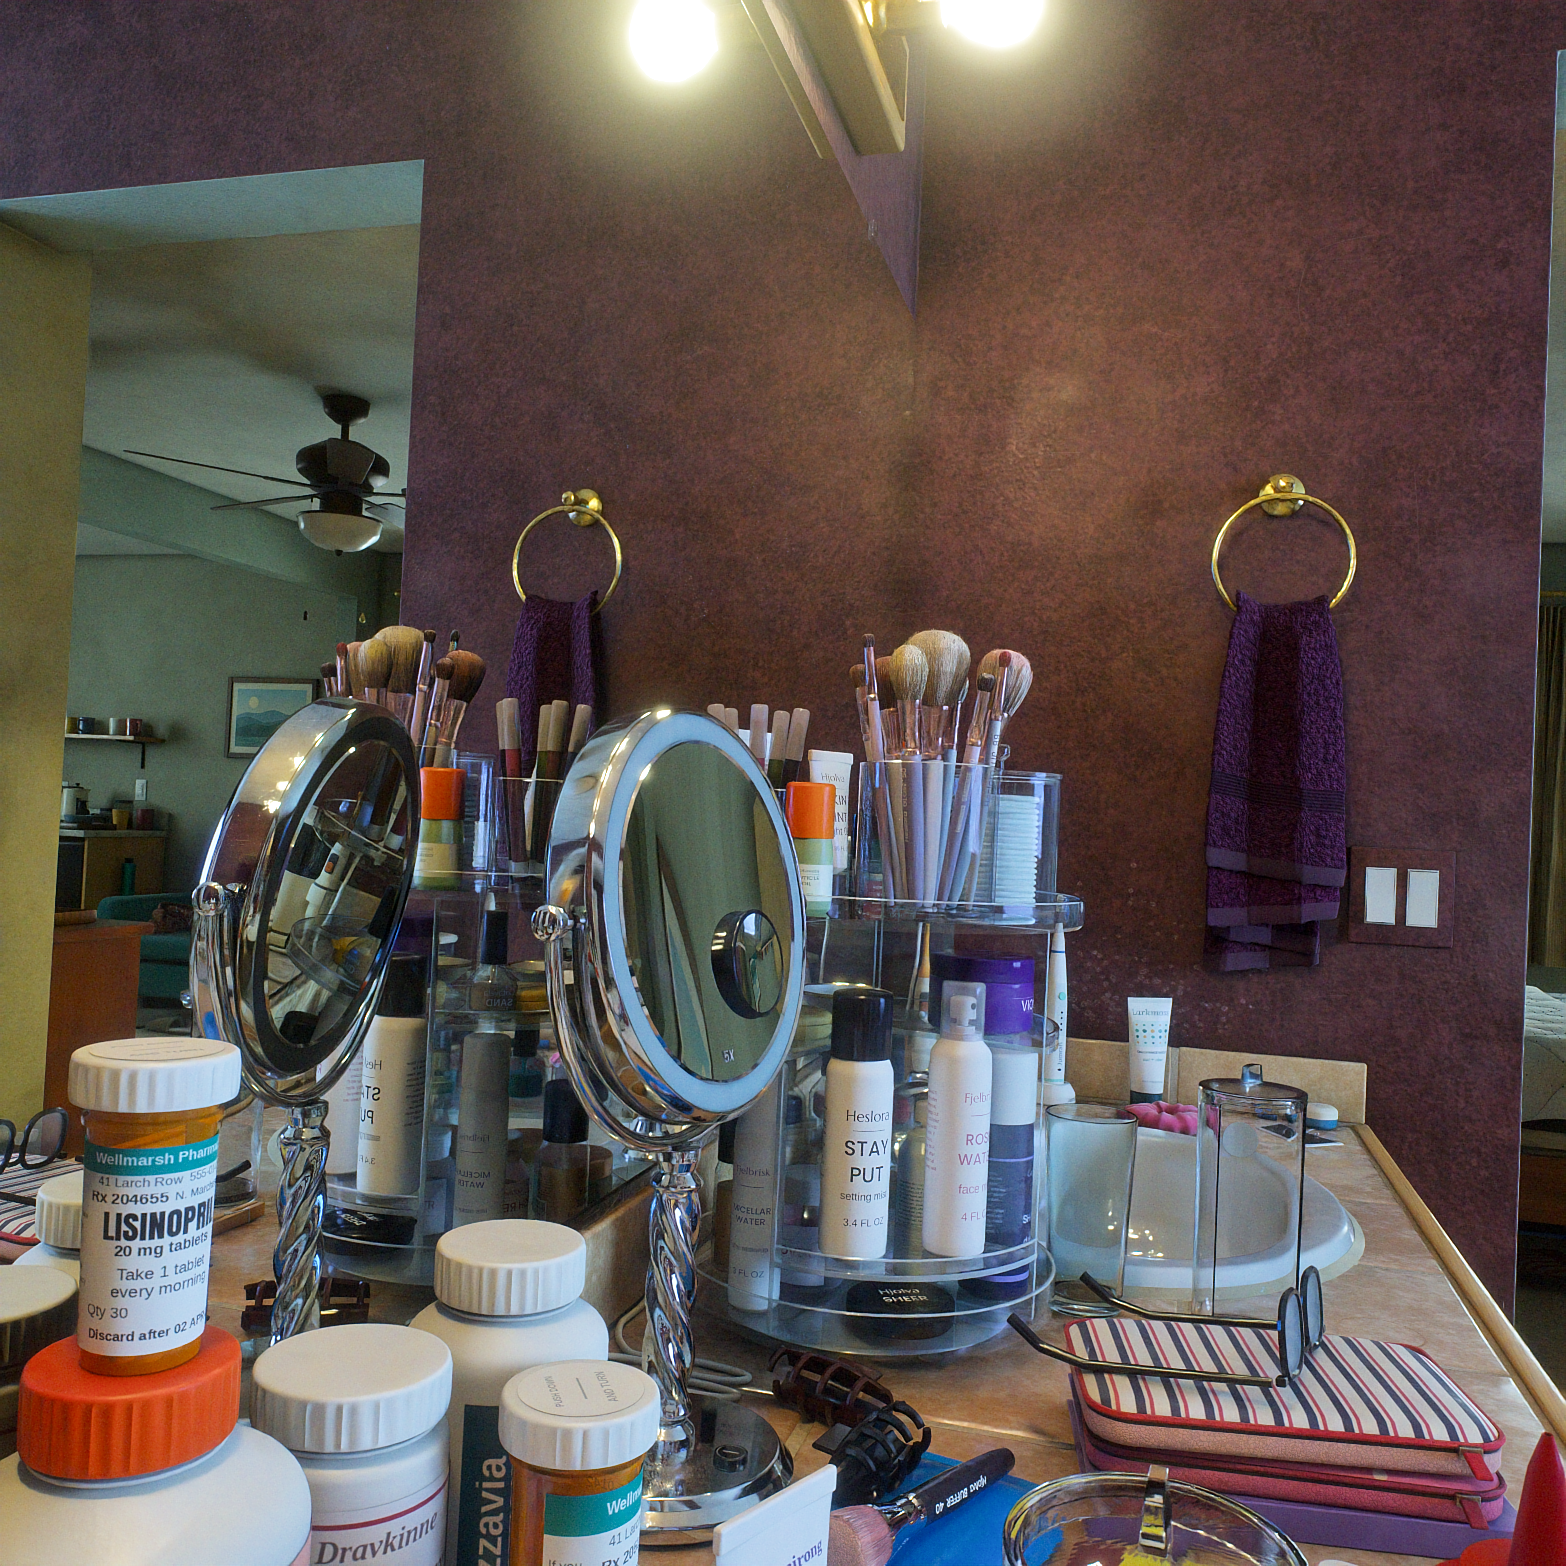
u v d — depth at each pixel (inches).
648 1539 24.18
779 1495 16.28
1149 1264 39.62
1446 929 62.96
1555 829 216.39
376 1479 16.99
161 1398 14.02
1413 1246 44.90
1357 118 65.41
